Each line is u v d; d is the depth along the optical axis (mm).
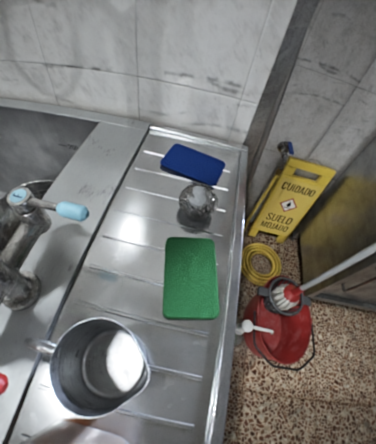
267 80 431
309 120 854
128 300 334
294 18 330
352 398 990
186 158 508
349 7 525
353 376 1049
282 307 944
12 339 271
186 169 488
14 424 229
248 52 396
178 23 375
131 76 479
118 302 331
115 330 302
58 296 312
